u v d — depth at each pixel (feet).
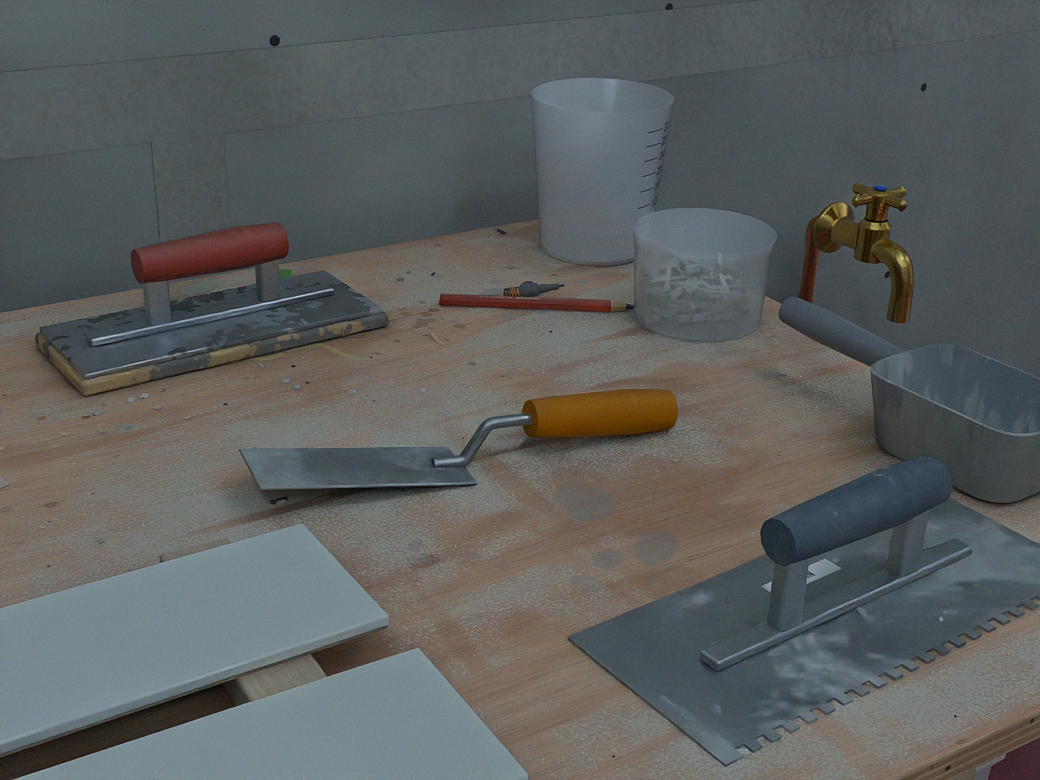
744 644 2.290
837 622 2.388
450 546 2.579
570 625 2.367
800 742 2.112
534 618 2.382
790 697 2.201
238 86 3.742
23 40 3.413
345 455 2.783
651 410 2.940
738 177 4.826
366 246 4.145
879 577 2.481
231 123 3.771
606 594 2.453
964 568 2.553
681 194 4.719
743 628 2.364
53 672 2.076
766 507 2.740
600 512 2.705
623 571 2.521
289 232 3.993
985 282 5.778
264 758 1.918
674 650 2.303
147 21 3.552
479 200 4.295
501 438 2.970
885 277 5.434
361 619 2.215
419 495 2.745
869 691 2.222
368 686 2.064
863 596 2.429
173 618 2.205
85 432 2.945
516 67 4.178
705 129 4.664
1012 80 5.380
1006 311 5.931
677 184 4.693
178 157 3.730
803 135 4.912
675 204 4.722
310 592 2.279
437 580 2.478
